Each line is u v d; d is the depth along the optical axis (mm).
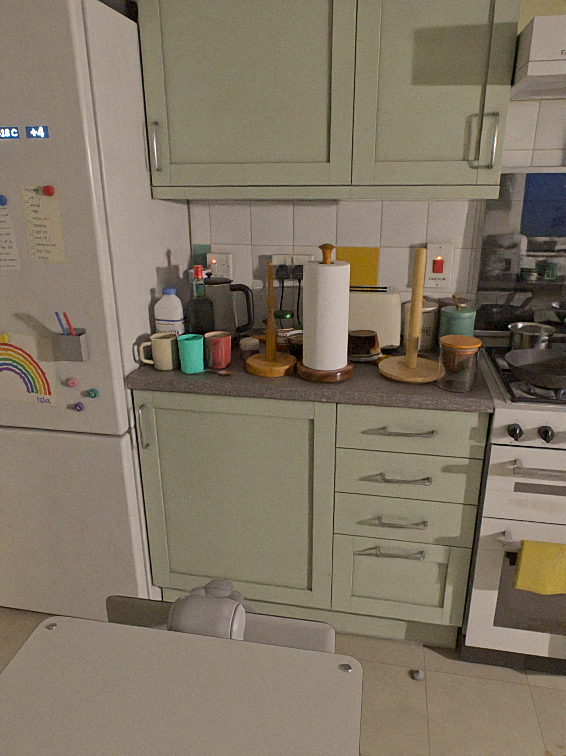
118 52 1433
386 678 1679
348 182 1551
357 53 1441
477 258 1847
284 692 642
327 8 1427
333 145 1527
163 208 1768
